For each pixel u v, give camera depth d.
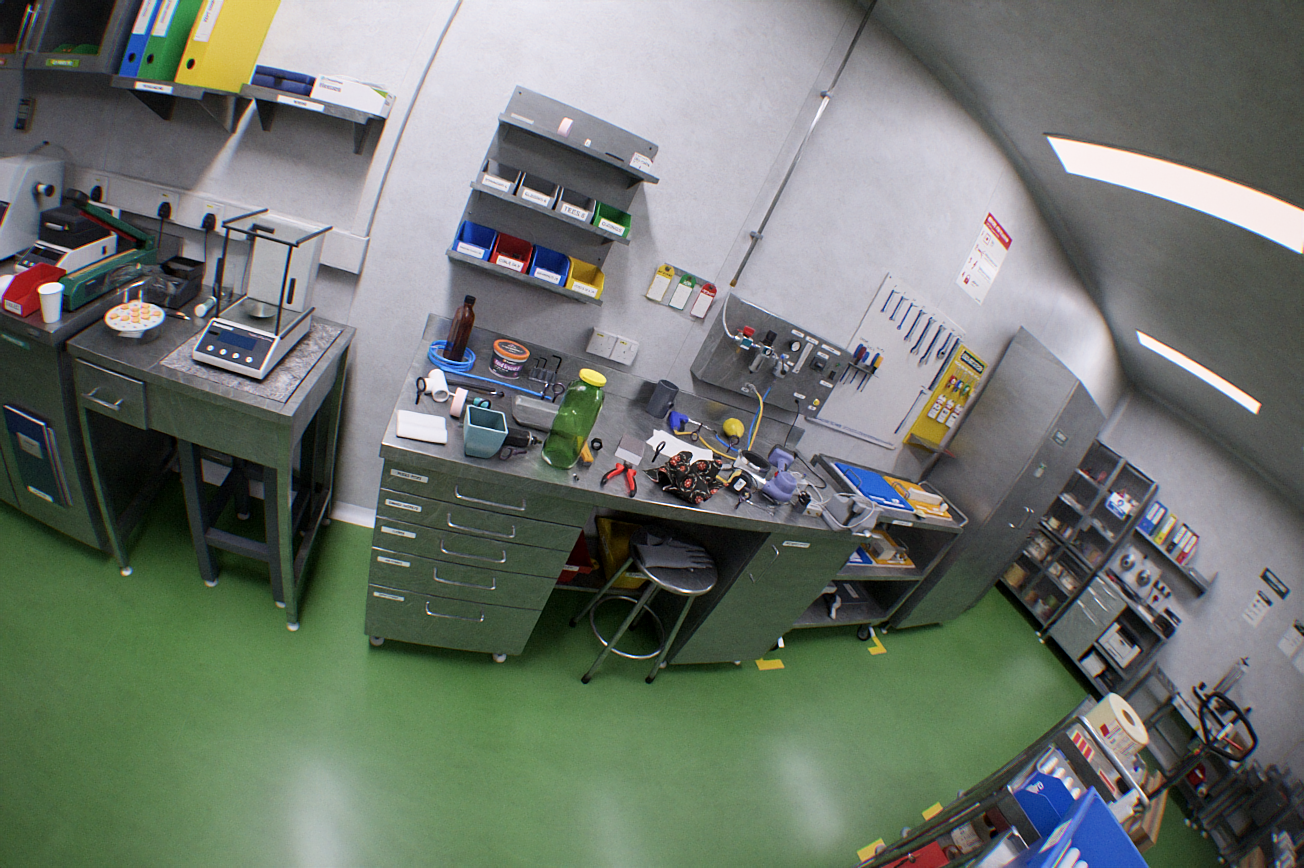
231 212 1.017
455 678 1.317
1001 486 2.115
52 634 0.518
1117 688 2.559
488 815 0.949
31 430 0.539
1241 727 1.201
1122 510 2.911
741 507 1.336
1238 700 1.366
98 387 0.623
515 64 1.126
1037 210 1.903
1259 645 1.391
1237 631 1.669
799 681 1.933
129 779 0.431
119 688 0.596
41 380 0.533
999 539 2.341
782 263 1.688
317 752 0.863
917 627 2.732
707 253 1.594
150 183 0.848
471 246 1.208
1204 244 1.005
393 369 1.481
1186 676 1.991
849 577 1.921
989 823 1.071
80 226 0.624
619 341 1.632
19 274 0.435
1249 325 1.046
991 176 1.727
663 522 1.965
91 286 0.630
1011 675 2.547
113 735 0.484
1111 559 3.178
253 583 1.183
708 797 1.251
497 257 1.245
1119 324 2.525
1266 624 1.398
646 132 1.334
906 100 1.460
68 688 0.461
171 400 0.733
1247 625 1.590
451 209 1.293
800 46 1.282
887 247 1.773
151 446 1.091
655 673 1.624
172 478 1.268
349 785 0.833
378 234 1.258
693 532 1.755
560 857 0.908
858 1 1.218
